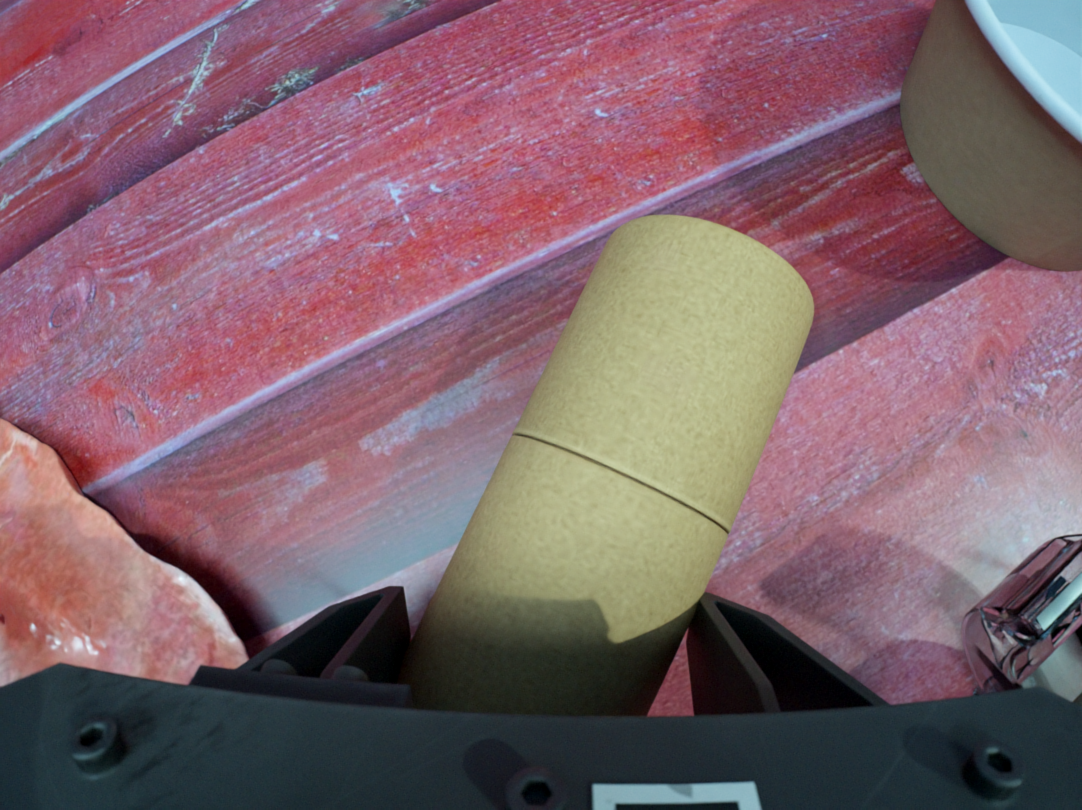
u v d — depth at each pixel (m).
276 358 0.167
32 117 0.200
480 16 0.189
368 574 0.152
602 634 0.099
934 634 0.138
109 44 0.204
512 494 0.111
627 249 0.121
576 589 0.100
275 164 0.182
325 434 0.161
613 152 0.174
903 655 0.138
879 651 0.138
